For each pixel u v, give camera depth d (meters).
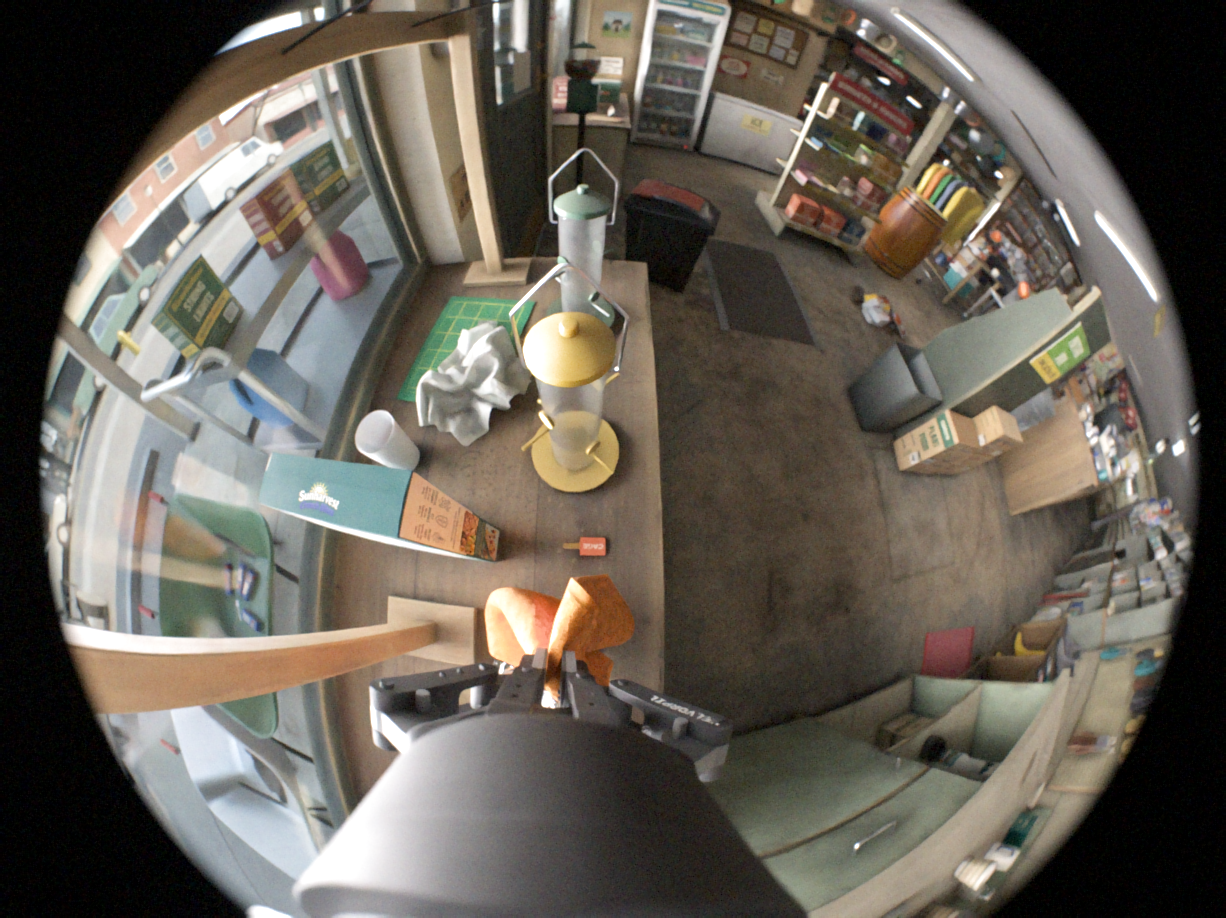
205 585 0.485
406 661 0.415
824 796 0.401
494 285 0.684
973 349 0.845
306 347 0.700
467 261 0.738
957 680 0.673
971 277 1.813
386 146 0.335
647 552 0.523
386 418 0.451
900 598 1.139
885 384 1.209
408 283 0.616
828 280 1.863
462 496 0.520
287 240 0.380
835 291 1.825
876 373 1.260
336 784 0.256
